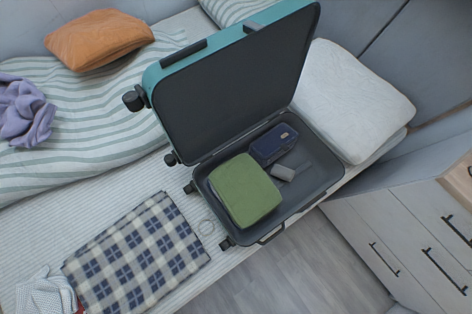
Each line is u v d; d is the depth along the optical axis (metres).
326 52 0.836
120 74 0.760
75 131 0.725
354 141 0.719
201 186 0.760
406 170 0.785
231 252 0.697
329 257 1.228
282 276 1.194
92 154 0.706
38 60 0.834
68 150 0.704
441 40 0.656
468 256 0.628
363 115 0.730
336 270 1.206
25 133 0.653
